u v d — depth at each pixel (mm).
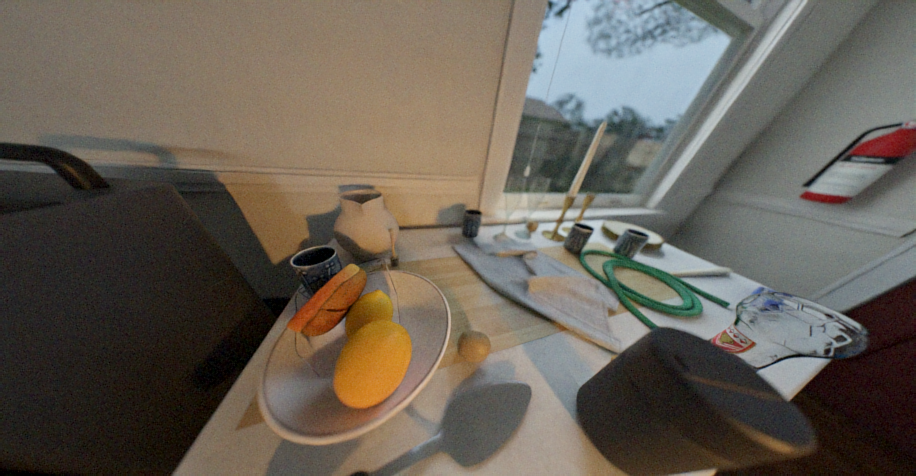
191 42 319
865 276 766
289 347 220
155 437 241
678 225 1281
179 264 265
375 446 179
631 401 153
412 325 283
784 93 858
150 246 237
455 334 289
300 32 348
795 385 272
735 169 1060
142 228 231
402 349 190
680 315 366
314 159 461
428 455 172
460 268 438
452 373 241
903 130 659
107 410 205
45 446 172
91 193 207
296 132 423
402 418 199
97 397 199
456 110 496
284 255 570
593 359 276
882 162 683
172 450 257
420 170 553
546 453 186
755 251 1015
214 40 325
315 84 391
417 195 593
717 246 1139
